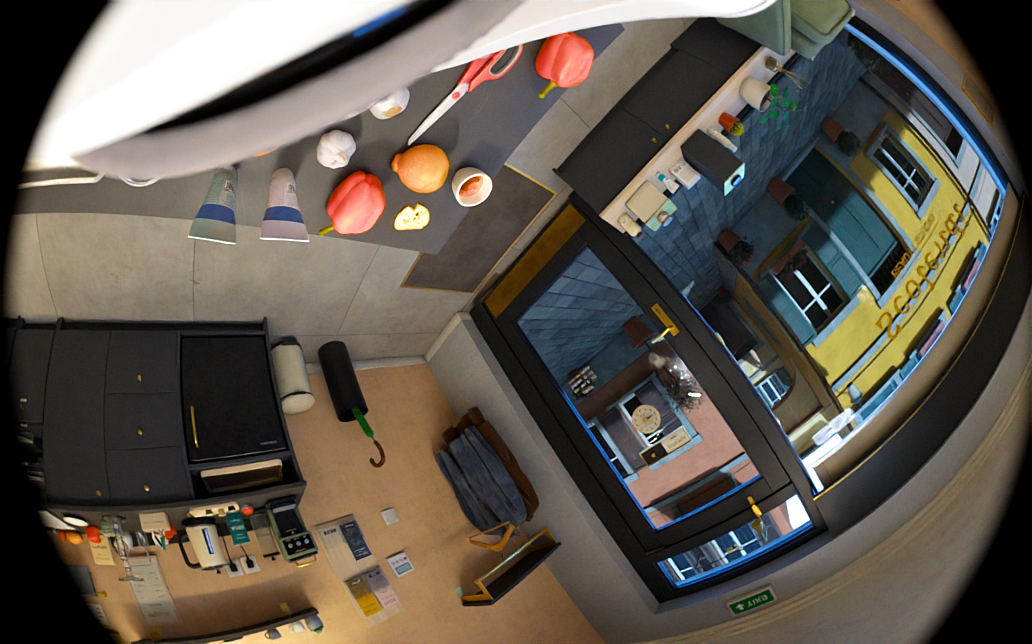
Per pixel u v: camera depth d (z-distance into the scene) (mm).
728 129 1262
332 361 1749
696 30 1139
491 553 1748
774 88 952
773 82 1157
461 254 1903
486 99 400
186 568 556
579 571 1742
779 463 1224
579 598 1722
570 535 1800
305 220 391
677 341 1609
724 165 1209
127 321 709
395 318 2038
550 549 1726
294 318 1492
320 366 1893
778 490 1202
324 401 1764
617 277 1819
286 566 957
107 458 368
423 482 1851
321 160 312
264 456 948
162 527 446
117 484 359
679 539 1504
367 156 376
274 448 1004
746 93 1102
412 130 382
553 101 457
